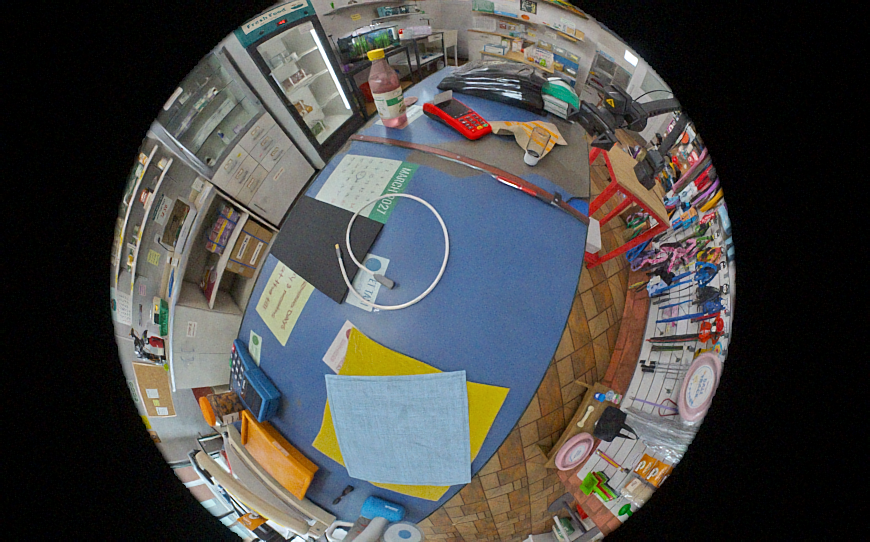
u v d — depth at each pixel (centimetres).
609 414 54.7
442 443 23.8
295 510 15.4
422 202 32.3
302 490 18.2
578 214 29.1
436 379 26.4
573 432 68.0
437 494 21.0
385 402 26.3
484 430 23.8
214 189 62.1
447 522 76.2
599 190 123.4
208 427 92.1
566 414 92.3
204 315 82.2
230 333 112.7
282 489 18.9
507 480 84.9
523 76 28.8
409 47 143.5
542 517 58.6
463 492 86.6
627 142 134.4
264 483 17.6
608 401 67.7
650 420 27.7
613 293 104.9
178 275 52.5
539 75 27.9
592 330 102.8
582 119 23.3
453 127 35.4
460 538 64.7
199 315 77.1
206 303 89.2
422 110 37.8
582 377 96.8
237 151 70.0
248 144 75.1
